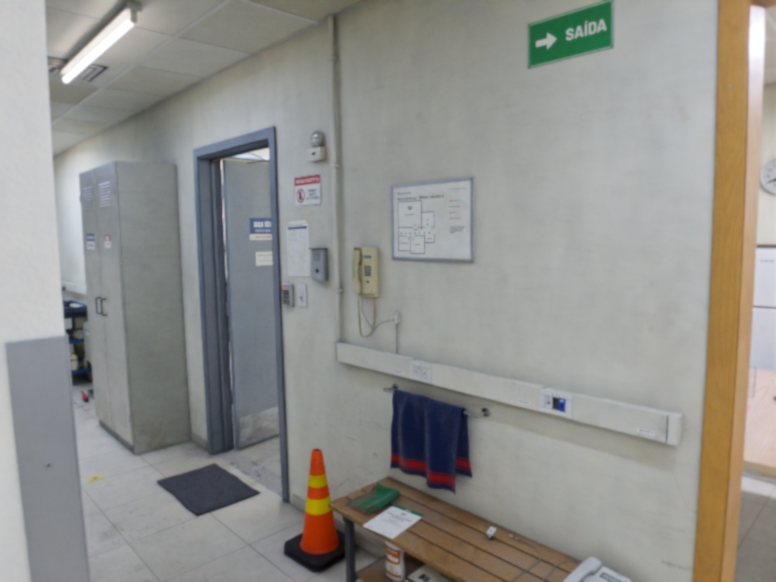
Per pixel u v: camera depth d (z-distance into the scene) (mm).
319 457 2590
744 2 1339
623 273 1641
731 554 1559
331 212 2650
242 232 3864
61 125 4790
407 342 2342
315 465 2584
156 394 3922
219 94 3374
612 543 1732
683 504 1562
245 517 2989
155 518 2978
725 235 1421
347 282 2604
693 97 1458
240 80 3177
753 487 3206
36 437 402
